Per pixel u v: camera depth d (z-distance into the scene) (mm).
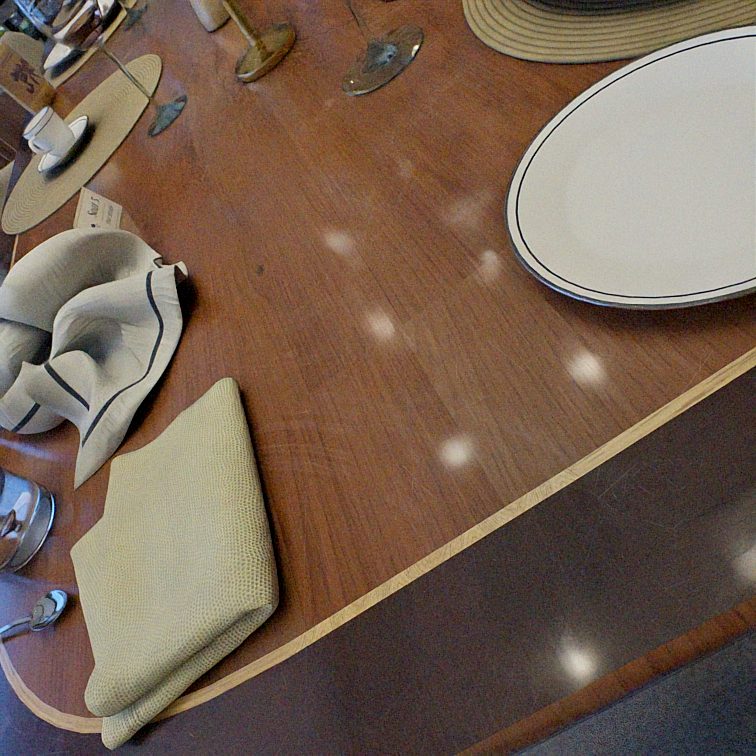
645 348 227
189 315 437
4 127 3135
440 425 262
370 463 274
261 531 272
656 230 242
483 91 369
